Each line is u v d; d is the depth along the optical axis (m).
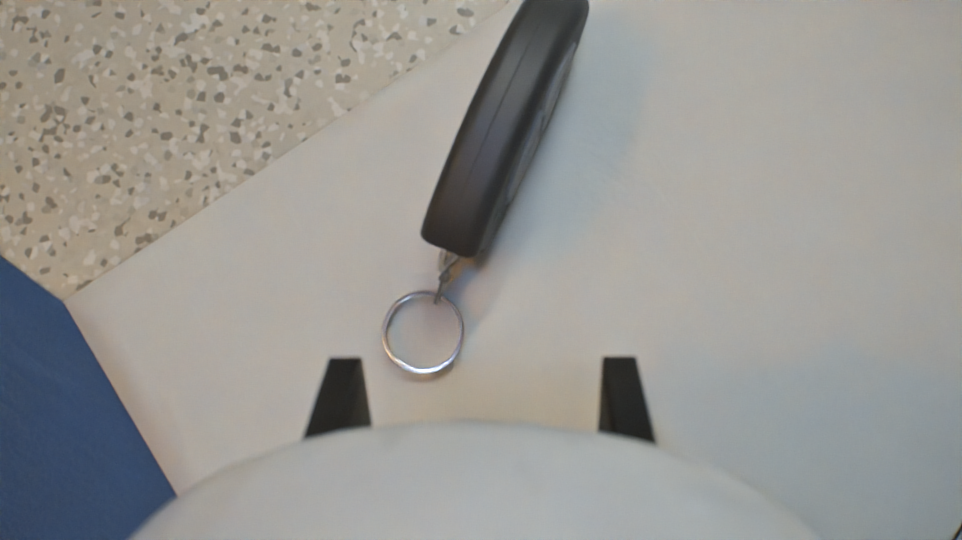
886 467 0.175
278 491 0.058
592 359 0.181
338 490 0.056
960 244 0.181
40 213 0.192
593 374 0.180
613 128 0.188
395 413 0.180
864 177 0.184
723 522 0.056
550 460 0.058
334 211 0.188
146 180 0.192
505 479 0.056
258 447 0.180
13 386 0.184
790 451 0.176
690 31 0.191
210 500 0.061
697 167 0.186
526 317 0.183
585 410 0.179
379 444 0.061
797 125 0.187
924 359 0.178
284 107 0.193
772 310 0.181
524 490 0.055
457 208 0.153
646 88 0.189
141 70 0.196
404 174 0.189
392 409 0.181
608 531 0.052
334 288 0.186
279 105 0.193
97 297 0.186
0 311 0.187
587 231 0.185
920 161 0.184
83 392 0.184
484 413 0.180
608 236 0.185
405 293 0.185
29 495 0.181
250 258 0.187
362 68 0.193
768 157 0.186
